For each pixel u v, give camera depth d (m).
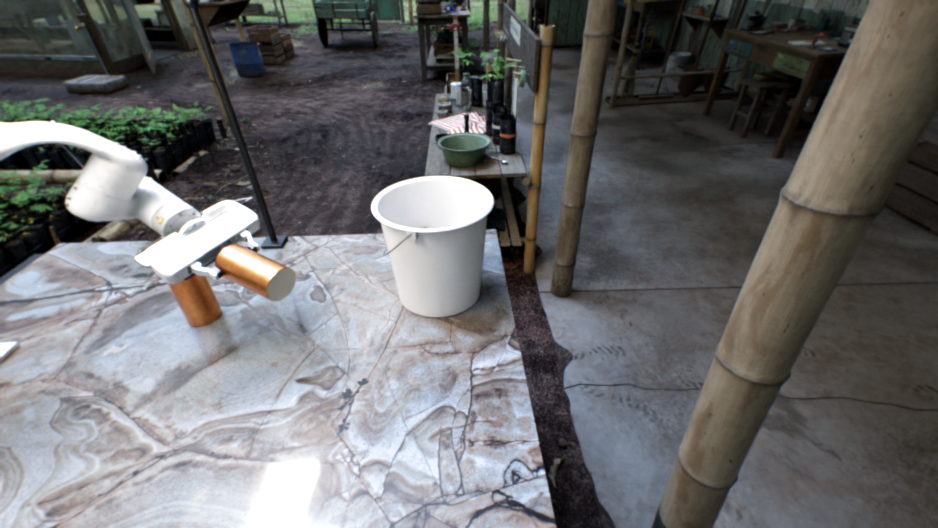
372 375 0.925
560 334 2.103
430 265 0.967
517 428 0.815
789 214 0.648
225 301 1.143
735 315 0.776
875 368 1.928
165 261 0.840
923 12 0.492
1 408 0.896
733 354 0.791
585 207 3.179
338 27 11.322
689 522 1.042
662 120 4.739
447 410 0.849
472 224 0.943
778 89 4.329
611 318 2.192
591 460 1.584
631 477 1.536
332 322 1.066
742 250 2.669
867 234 2.779
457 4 6.991
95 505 0.734
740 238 2.779
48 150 3.701
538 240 2.819
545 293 2.365
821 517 1.444
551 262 2.609
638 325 2.148
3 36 9.095
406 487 0.732
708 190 3.340
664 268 2.535
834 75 3.460
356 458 0.776
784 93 4.016
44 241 2.720
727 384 0.822
